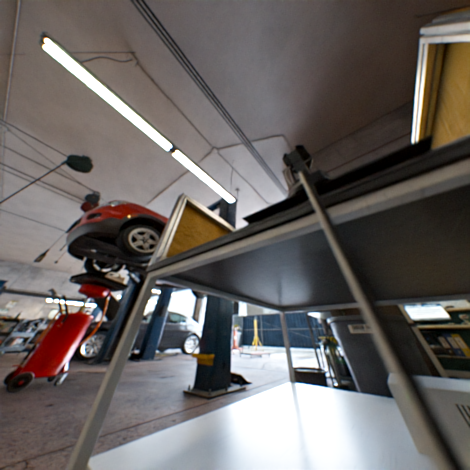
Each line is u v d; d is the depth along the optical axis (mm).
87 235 2299
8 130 3239
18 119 3082
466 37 395
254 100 2777
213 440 466
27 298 9000
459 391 444
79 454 364
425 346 1295
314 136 3251
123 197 4762
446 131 621
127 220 2422
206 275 704
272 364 3503
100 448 774
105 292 2376
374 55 2318
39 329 9592
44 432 893
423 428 101
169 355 4382
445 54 500
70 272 10486
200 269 644
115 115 3000
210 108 2884
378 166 307
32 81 2617
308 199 382
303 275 684
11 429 915
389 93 2669
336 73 2480
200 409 1219
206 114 2962
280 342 8950
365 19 2060
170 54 2342
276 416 619
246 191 4491
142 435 883
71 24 2131
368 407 720
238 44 2252
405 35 2162
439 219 359
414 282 738
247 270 645
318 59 2360
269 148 3470
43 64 2450
